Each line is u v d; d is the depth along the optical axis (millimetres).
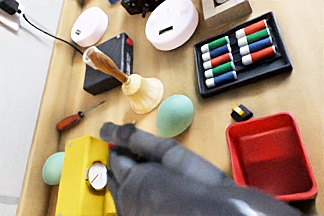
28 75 600
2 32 572
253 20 422
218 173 142
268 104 366
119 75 430
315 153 310
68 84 675
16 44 595
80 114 572
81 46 724
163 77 501
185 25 474
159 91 480
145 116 485
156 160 163
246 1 428
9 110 535
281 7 419
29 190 503
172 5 514
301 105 341
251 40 407
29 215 488
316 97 335
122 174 160
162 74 506
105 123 198
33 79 609
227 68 408
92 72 571
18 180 510
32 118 577
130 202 147
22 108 563
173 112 381
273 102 363
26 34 628
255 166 337
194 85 451
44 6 708
